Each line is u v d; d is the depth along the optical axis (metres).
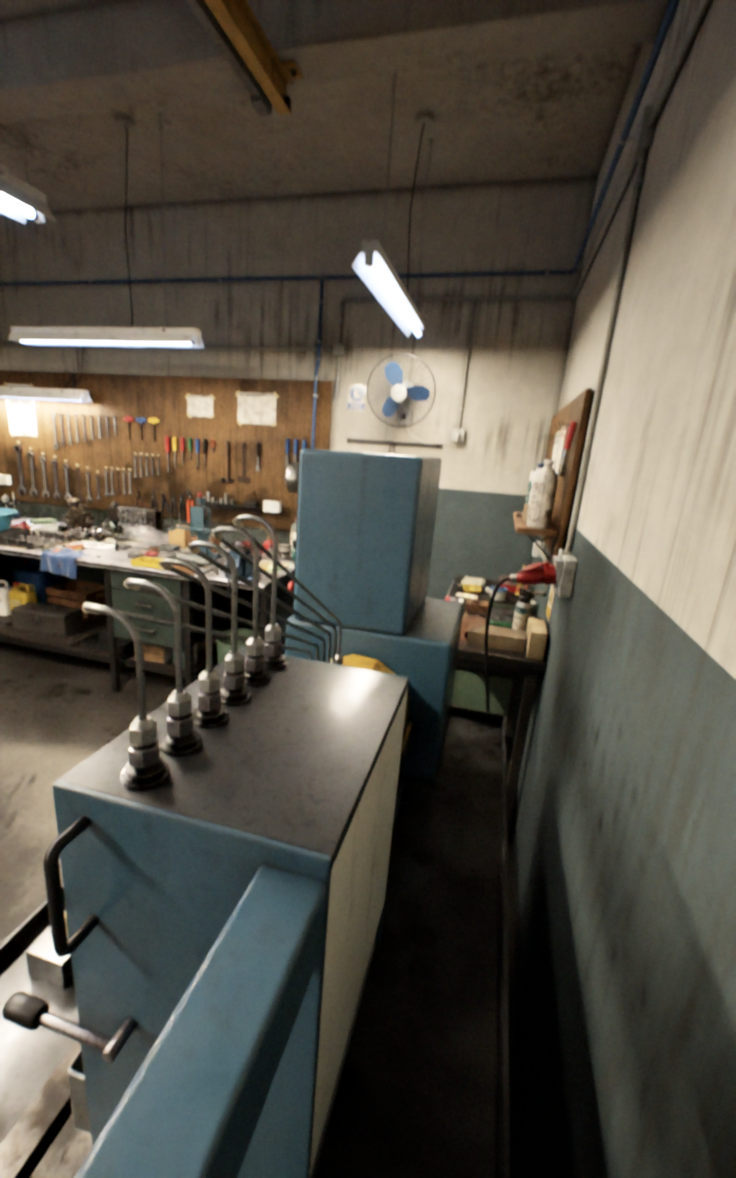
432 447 3.431
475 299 3.132
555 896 1.288
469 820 1.243
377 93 2.291
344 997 0.499
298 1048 0.404
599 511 1.441
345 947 0.463
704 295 0.844
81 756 2.732
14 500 4.397
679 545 0.792
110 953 0.440
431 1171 0.630
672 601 0.787
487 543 3.493
